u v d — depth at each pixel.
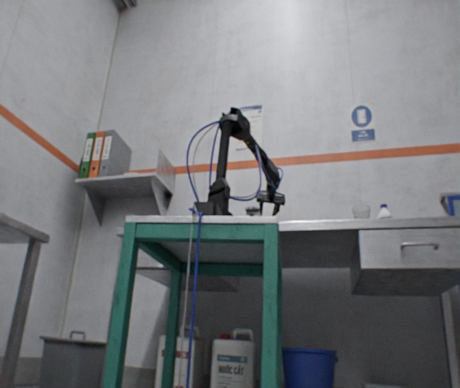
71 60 2.691
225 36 2.894
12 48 2.157
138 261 1.636
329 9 2.671
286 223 1.479
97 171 2.462
